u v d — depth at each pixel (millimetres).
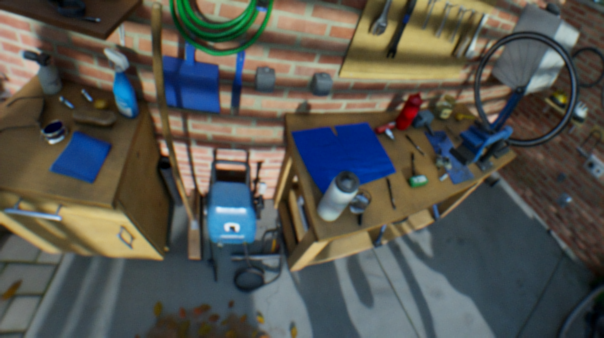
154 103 654
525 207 1462
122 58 482
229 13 682
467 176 847
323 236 469
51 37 381
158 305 299
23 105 252
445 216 1345
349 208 590
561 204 1159
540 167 1572
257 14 692
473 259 963
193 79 634
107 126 424
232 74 759
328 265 825
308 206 553
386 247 1026
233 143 876
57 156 245
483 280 791
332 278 750
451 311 601
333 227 508
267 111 880
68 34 421
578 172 1239
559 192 1300
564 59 901
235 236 699
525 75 1297
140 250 380
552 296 588
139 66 592
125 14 431
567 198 1138
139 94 616
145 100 632
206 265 569
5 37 270
